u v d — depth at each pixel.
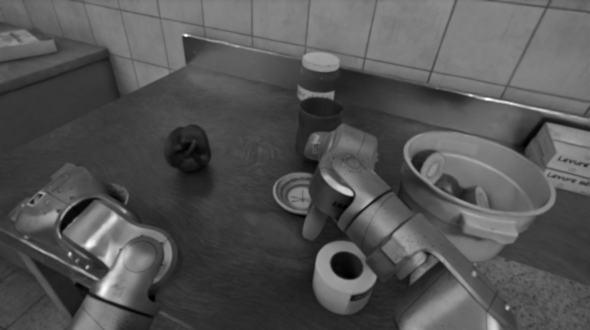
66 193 0.325
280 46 0.830
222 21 0.858
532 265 0.449
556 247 0.478
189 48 0.913
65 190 0.330
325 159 0.300
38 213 0.318
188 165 0.544
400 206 0.272
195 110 0.740
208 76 0.897
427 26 0.673
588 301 0.407
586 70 0.608
